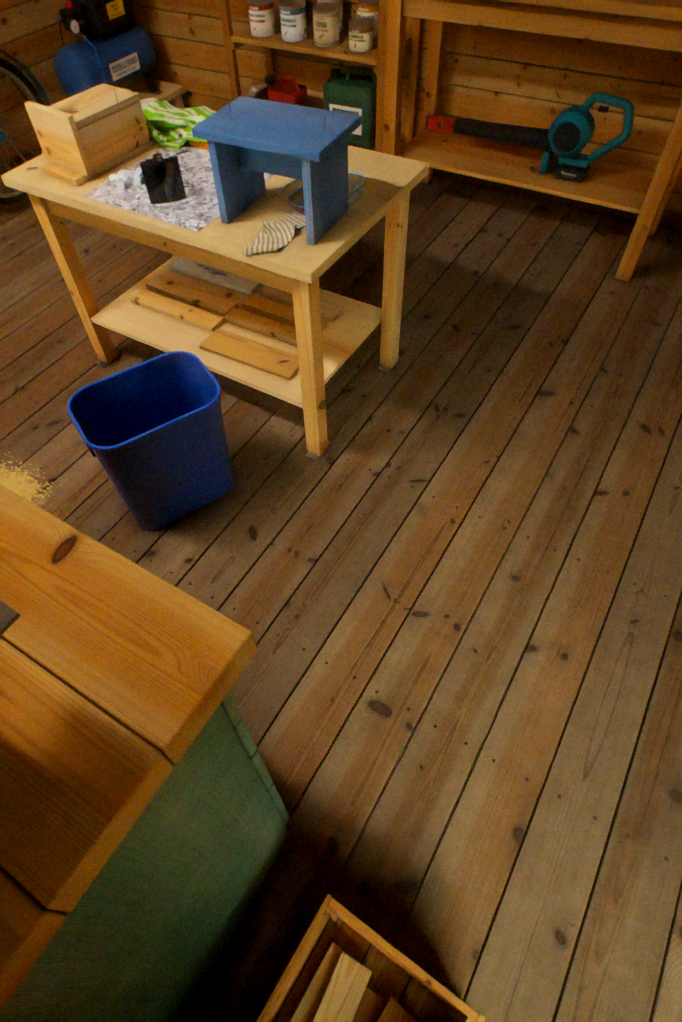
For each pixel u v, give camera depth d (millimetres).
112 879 542
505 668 1439
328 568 1628
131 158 1705
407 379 2074
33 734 515
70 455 1922
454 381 2058
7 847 464
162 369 1634
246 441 1927
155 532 1725
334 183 1361
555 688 1405
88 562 620
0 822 475
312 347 1536
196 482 1675
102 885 528
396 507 1743
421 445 1886
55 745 509
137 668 548
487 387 2032
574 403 1969
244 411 2011
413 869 1198
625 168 2405
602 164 2434
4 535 645
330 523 1718
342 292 2402
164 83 3329
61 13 2800
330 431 1939
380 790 1288
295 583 1604
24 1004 490
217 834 776
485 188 2867
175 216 1491
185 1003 1026
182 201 1537
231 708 637
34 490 1838
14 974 434
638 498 1726
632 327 2194
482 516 1711
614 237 2562
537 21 1954
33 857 459
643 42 1851
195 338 1940
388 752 1334
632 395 1980
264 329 1922
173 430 1483
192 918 838
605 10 1802
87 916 528
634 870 1181
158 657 553
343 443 1905
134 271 2558
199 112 1822
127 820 494
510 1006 1066
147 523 1693
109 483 1844
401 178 1564
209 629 568
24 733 516
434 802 1270
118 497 1810
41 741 511
